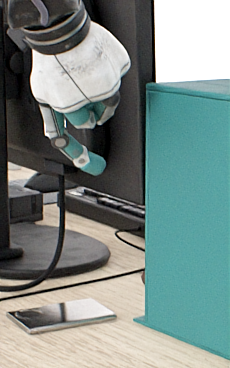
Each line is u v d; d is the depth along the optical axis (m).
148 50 1.042
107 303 1.073
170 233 0.952
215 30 5.445
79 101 0.896
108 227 1.404
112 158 1.109
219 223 0.899
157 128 0.942
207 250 0.917
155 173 0.955
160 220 0.960
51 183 1.603
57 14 0.843
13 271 1.141
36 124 1.164
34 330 0.971
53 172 1.223
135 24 1.029
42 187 1.594
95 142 1.091
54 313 1.016
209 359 0.921
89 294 1.102
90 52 0.879
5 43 1.151
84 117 0.917
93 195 1.507
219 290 0.914
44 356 0.917
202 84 0.946
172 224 0.948
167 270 0.964
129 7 1.032
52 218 1.447
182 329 0.962
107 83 0.891
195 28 5.559
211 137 0.889
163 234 0.960
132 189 1.088
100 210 1.419
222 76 5.462
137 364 0.904
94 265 1.188
